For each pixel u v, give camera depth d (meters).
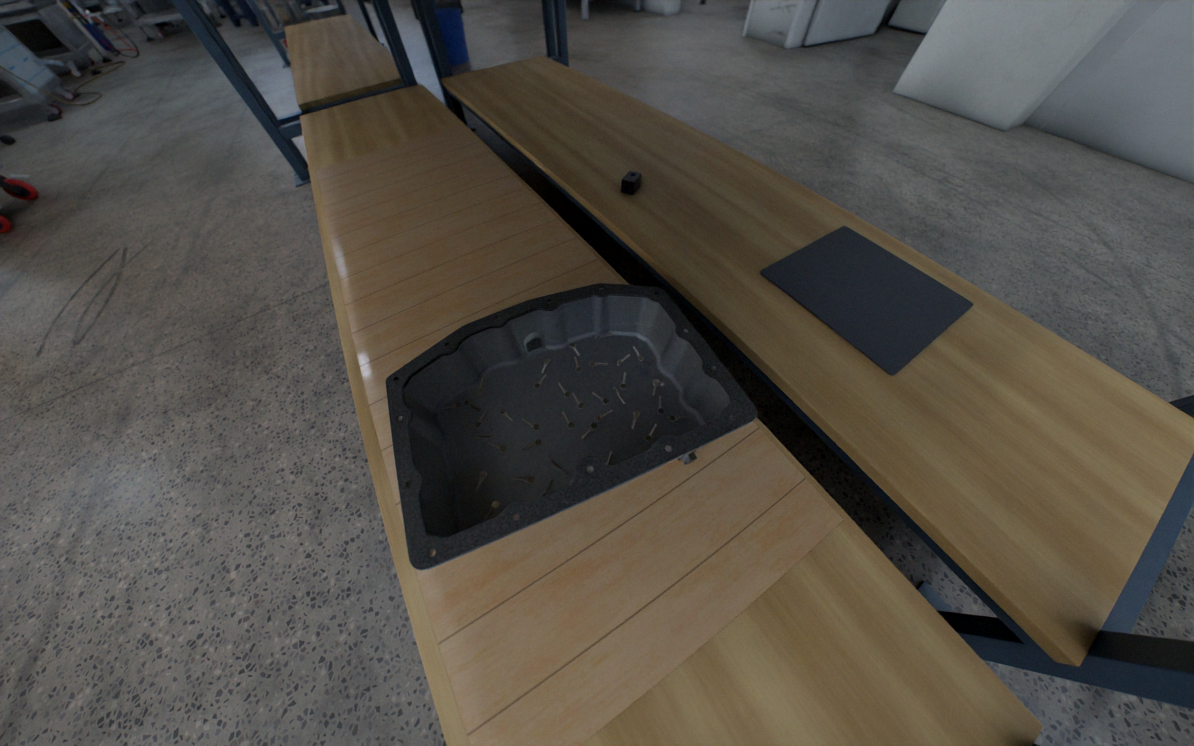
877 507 0.587
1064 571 0.340
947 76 1.501
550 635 0.334
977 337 0.521
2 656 0.494
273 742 0.440
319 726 0.450
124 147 1.720
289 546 0.584
